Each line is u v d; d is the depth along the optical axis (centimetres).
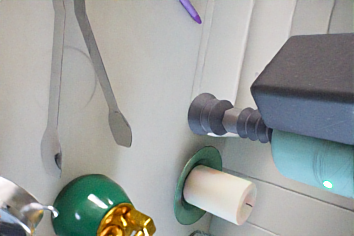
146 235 29.5
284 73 9.8
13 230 24.6
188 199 48.8
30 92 26.8
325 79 8.7
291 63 10.0
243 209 45.6
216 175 47.4
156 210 45.8
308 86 8.8
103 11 30.8
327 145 10.2
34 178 28.9
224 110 15.7
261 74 10.4
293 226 51.4
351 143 9.0
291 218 51.5
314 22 45.9
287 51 10.6
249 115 14.2
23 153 27.5
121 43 33.5
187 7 39.8
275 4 43.8
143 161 40.9
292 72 9.6
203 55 44.7
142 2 34.6
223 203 44.4
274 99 9.7
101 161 35.0
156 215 46.1
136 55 35.7
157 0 36.3
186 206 50.3
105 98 32.3
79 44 29.5
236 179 46.2
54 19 26.7
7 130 25.9
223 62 42.8
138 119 38.3
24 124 27.0
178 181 45.1
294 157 11.2
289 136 11.2
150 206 44.4
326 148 10.2
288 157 11.4
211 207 46.0
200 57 45.0
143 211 43.4
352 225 46.0
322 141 10.3
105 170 35.9
